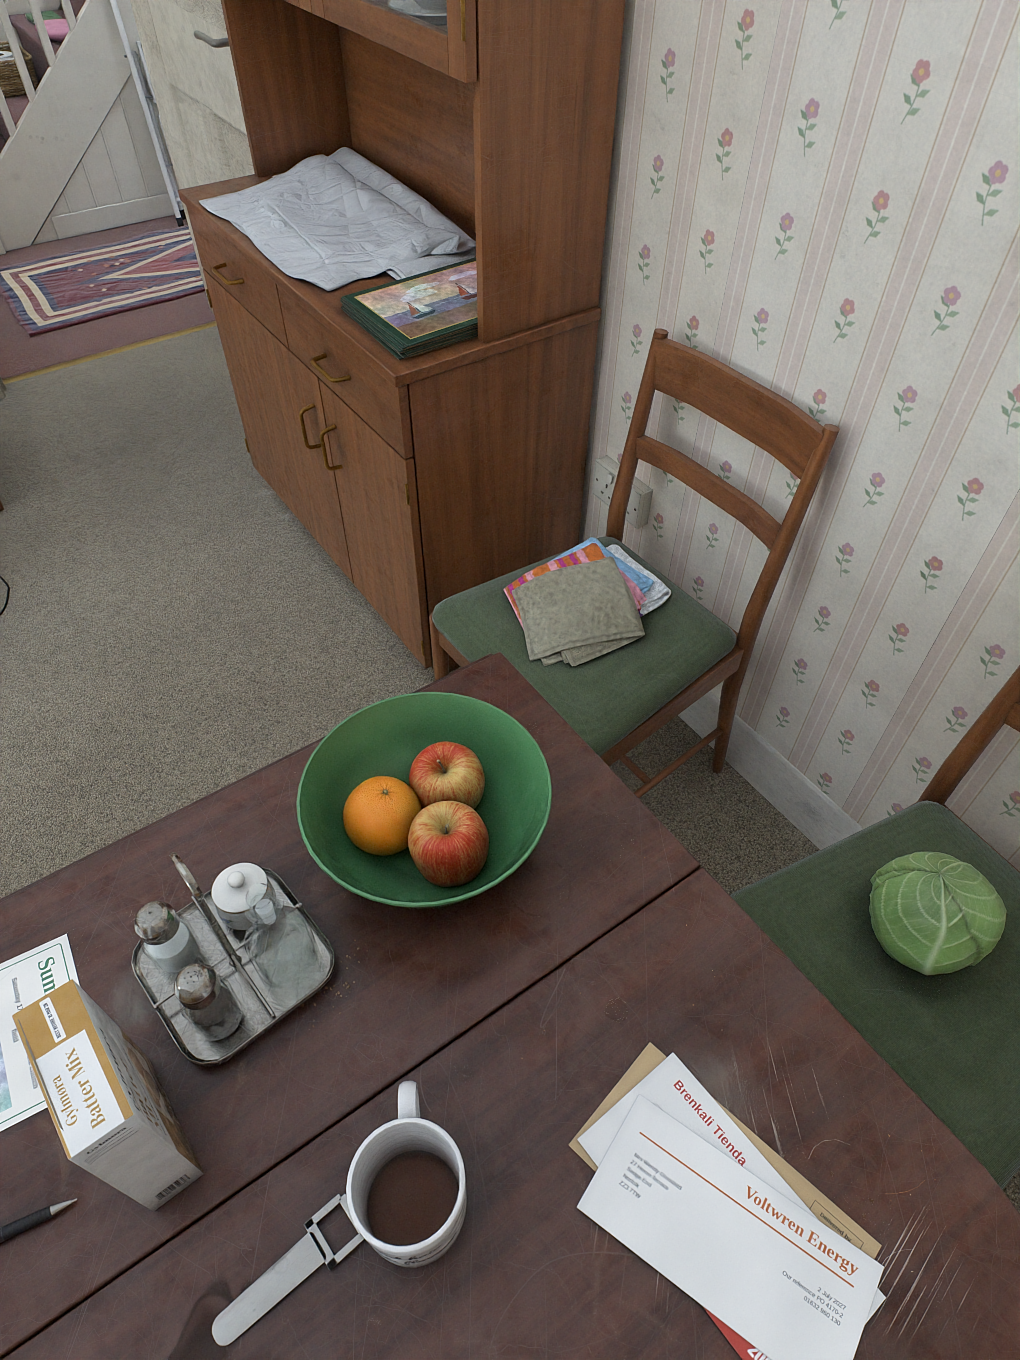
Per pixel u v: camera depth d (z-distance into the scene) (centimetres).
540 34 116.4
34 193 342.9
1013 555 110.7
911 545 123.0
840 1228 65.5
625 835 88.0
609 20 120.9
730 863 169.1
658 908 82.7
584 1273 63.4
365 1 126.4
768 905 112.8
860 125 103.0
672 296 140.5
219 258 185.4
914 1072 98.9
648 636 145.1
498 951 79.6
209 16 201.3
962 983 106.3
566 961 79.6
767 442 132.2
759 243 122.1
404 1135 63.4
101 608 213.6
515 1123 70.0
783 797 174.1
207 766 182.4
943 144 96.2
